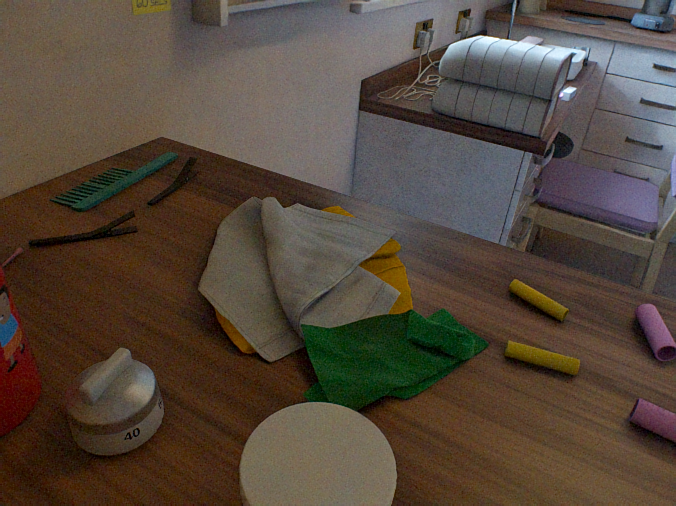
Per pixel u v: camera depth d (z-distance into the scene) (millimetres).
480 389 423
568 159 2442
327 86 1276
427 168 1450
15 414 353
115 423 331
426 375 422
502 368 445
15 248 547
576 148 2400
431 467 358
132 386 346
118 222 576
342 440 273
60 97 666
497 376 436
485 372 439
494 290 542
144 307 481
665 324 511
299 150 1259
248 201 591
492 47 1229
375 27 1398
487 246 616
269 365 430
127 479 334
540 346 472
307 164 1317
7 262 520
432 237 626
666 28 2155
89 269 524
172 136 870
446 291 534
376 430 279
